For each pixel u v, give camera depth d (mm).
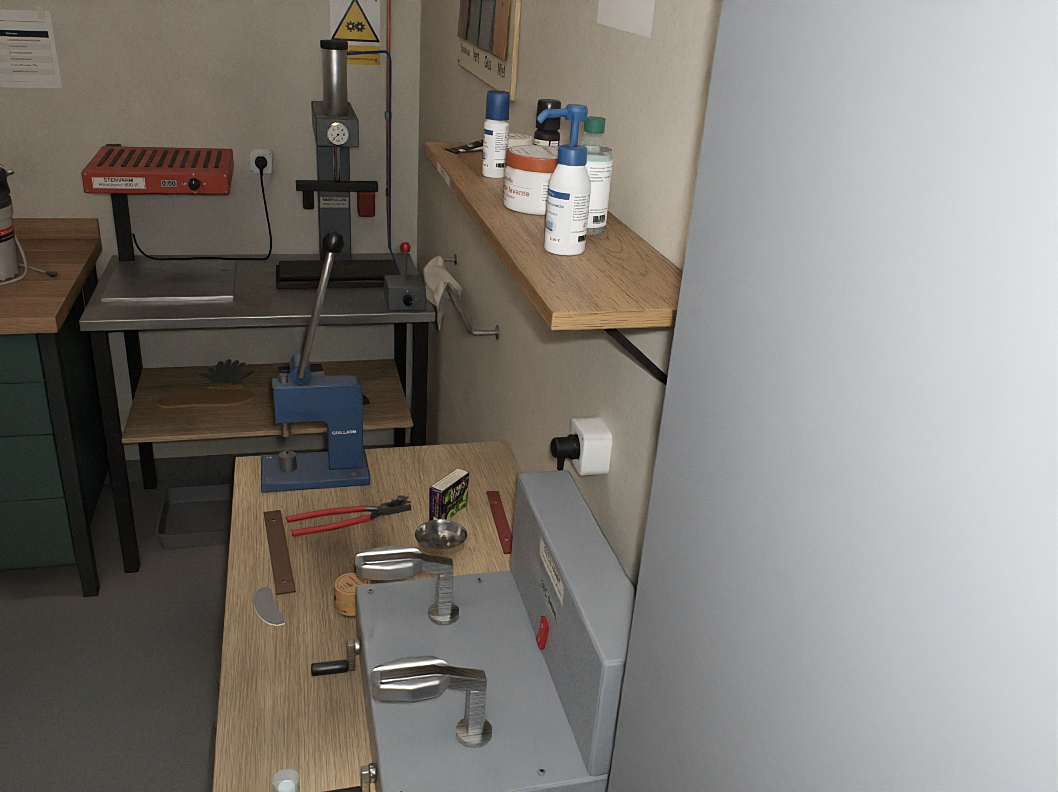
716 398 634
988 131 375
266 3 2728
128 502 2710
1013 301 365
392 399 2991
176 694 2378
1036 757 363
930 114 409
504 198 1241
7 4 2568
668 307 924
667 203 1080
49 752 2184
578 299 927
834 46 479
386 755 1053
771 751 576
